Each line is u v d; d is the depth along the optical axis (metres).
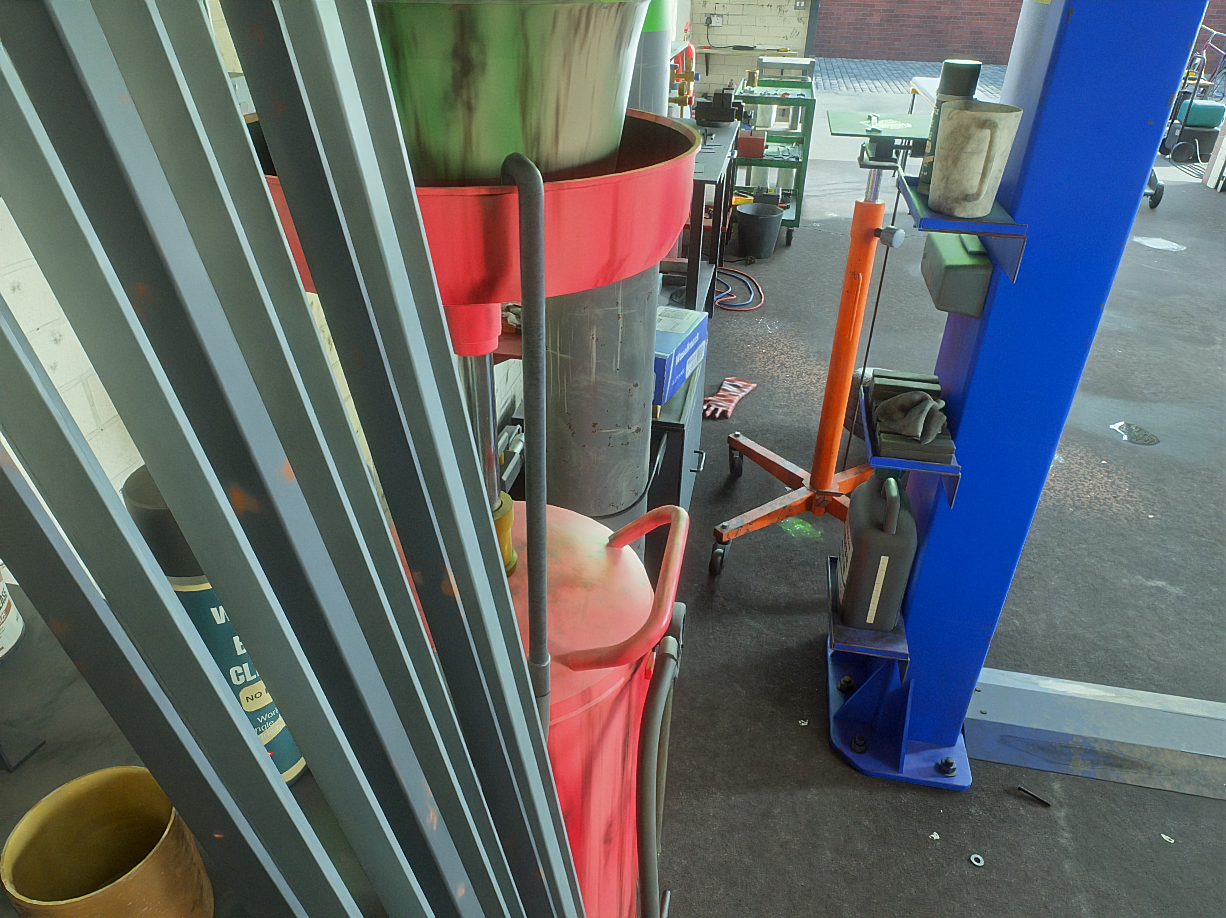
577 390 1.499
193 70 0.331
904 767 1.801
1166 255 5.142
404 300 0.446
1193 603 2.316
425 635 0.468
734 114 3.502
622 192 0.607
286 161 0.386
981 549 1.588
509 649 0.605
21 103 0.263
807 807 1.731
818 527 2.589
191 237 0.323
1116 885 1.598
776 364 3.628
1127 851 1.660
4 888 0.404
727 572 2.389
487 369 0.832
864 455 2.974
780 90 5.224
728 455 2.953
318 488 0.400
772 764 1.822
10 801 0.551
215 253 0.346
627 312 1.436
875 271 4.754
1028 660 2.112
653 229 0.653
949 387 1.544
